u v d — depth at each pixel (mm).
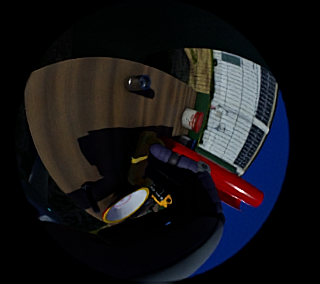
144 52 486
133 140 216
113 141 173
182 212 65
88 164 143
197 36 163
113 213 243
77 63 56
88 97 101
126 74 129
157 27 163
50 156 71
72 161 113
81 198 143
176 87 256
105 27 105
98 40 196
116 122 162
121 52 453
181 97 304
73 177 119
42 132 51
